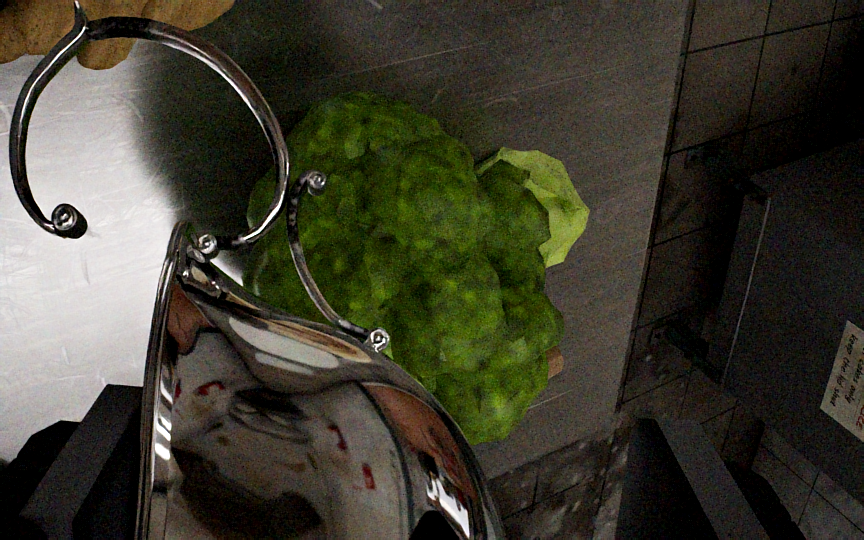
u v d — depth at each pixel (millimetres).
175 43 151
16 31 368
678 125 1959
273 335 131
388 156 421
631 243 661
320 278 420
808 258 1875
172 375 118
